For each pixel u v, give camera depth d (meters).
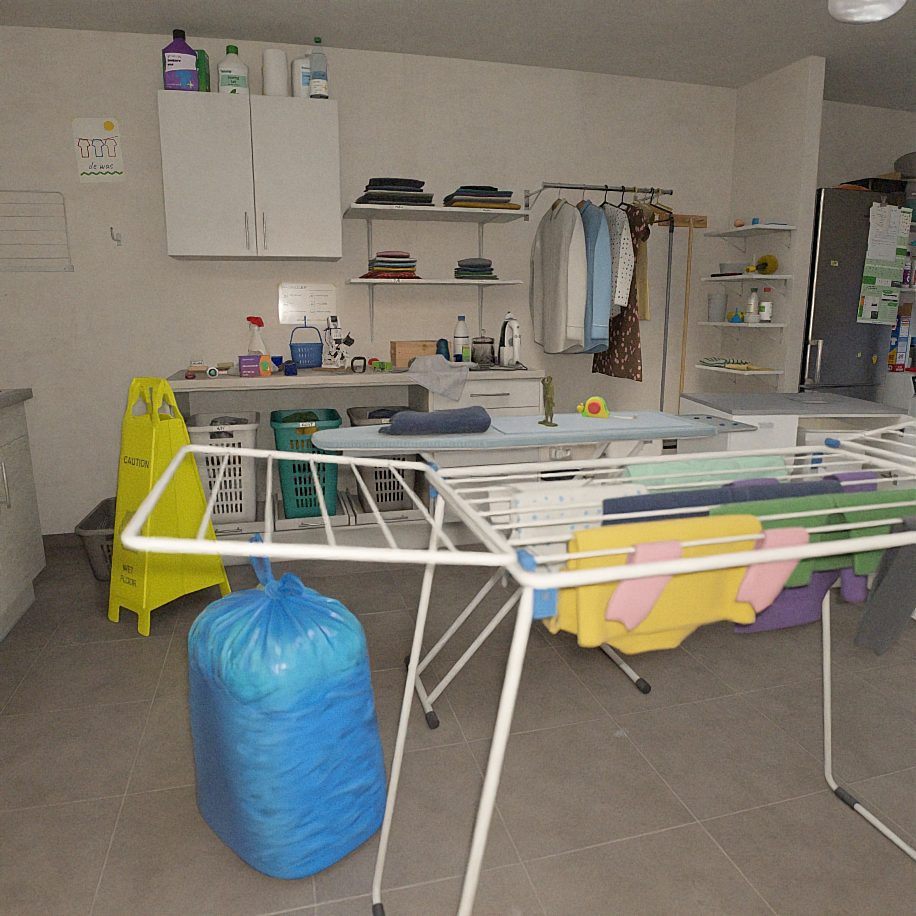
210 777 1.494
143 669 2.290
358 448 1.840
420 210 3.260
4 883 1.397
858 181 4.064
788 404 2.822
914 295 4.607
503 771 1.785
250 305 3.507
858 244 3.662
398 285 3.683
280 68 3.098
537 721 2.007
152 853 1.495
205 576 2.746
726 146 4.015
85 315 3.312
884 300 3.778
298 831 1.395
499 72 3.589
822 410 2.674
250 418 3.529
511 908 1.361
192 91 2.947
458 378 3.245
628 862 1.477
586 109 3.751
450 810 1.642
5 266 3.166
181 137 2.974
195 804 1.653
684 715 2.029
